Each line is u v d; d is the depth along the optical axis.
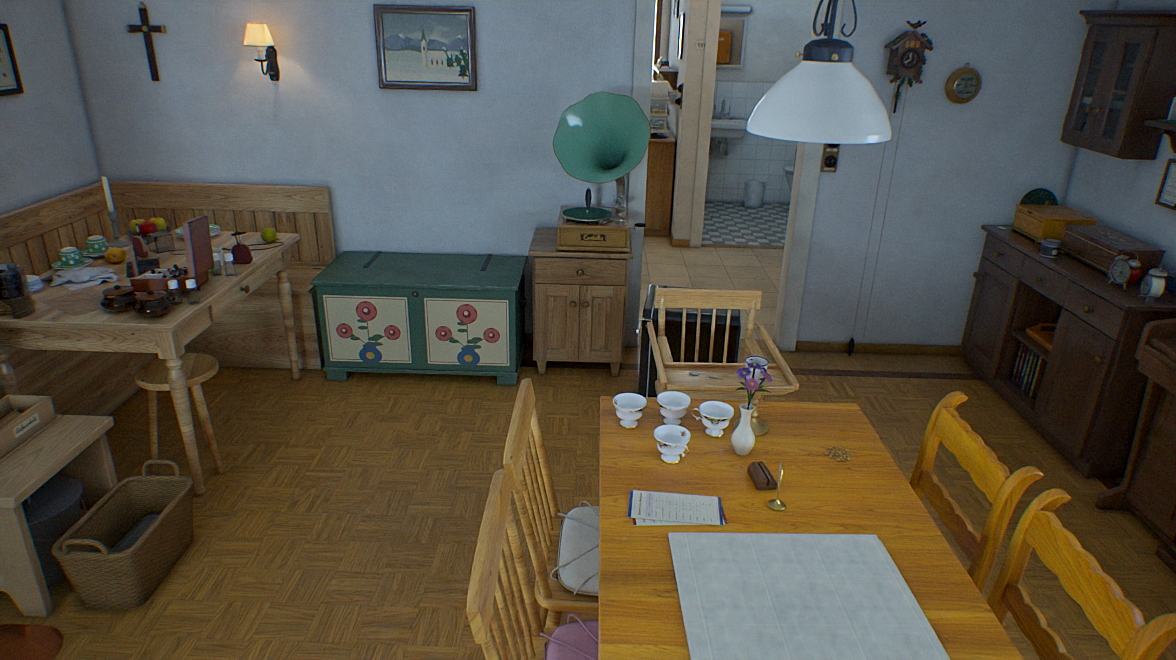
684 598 1.452
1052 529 1.571
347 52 3.876
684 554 1.571
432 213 4.184
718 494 1.781
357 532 2.816
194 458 2.937
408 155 4.067
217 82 3.945
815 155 4.010
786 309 4.341
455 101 3.956
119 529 2.645
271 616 2.419
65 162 3.863
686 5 5.925
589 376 4.069
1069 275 3.295
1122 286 3.145
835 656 1.329
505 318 3.804
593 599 1.889
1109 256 3.257
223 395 3.780
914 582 1.517
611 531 1.645
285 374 4.010
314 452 3.315
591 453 3.358
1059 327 3.388
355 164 4.091
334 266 3.952
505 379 3.939
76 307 2.775
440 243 4.248
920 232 4.168
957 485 3.190
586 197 3.878
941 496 2.013
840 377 4.127
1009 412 3.799
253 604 2.466
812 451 1.968
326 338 3.866
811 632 1.380
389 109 3.978
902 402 3.873
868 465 1.912
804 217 4.137
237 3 3.799
